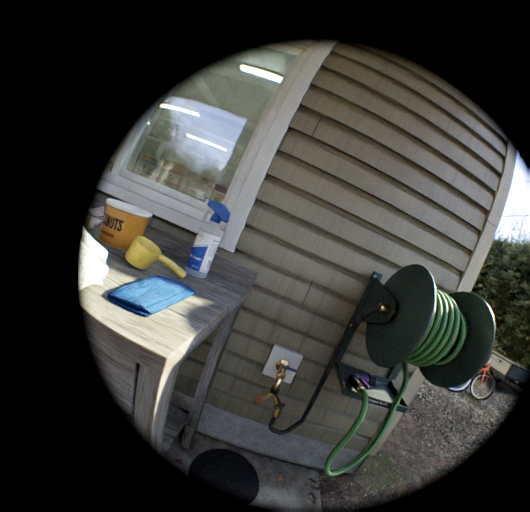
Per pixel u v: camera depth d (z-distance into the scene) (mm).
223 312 531
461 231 911
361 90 798
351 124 812
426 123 847
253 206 839
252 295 885
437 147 847
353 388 810
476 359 573
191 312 444
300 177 831
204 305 505
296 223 866
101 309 295
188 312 438
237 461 903
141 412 312
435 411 2254
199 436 940
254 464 928
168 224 826
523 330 5343
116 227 541
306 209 850
